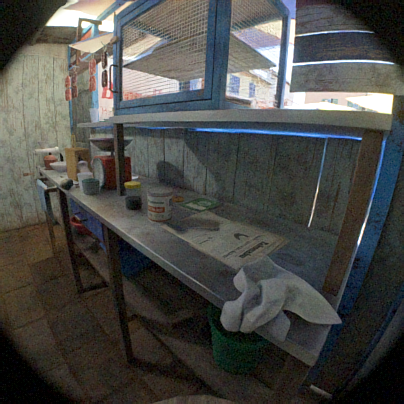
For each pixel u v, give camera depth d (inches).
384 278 27.53
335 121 14.10
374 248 27.41
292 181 31.92
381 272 27.74
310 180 30.07
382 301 28.00
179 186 50.28
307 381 38.25
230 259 21.80
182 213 33.88
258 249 24.06
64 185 41.87
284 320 13.72
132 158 62.54
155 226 28.67
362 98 138.07
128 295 44.62
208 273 19.58
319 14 24.84
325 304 15.93
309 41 26.91
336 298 16.73
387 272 27.15
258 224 31.31
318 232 29.59
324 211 29.52
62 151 105.42
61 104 98.92
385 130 12.17
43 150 64.42
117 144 37.54
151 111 28.98
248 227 29.81
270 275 19.06
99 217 31.63
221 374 29.57
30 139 92.62
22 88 85.07
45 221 106.89
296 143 30.38
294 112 15.92
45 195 58.99
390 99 123.93
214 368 30.48
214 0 18.83
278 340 13.50
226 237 26.49
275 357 32.42
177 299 44.62
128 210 33.82
